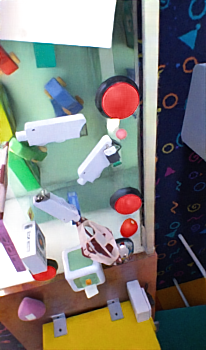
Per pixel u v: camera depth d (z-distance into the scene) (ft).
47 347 3.041
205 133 4.671
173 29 4.210
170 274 9.661
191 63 4.653
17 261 2.380
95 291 2.252
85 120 1.552
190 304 9.382
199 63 4.687
